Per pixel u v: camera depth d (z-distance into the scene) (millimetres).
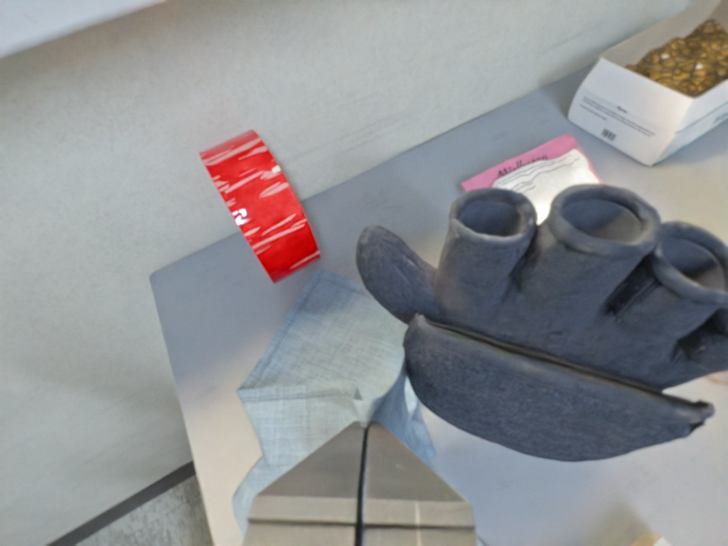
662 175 384
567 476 253
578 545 233
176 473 889
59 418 519
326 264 374
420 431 278
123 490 819
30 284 349
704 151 395
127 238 364
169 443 757
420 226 386
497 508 248
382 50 350
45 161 281
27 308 366
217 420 302
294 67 321
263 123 345
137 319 452
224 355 333
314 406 279
